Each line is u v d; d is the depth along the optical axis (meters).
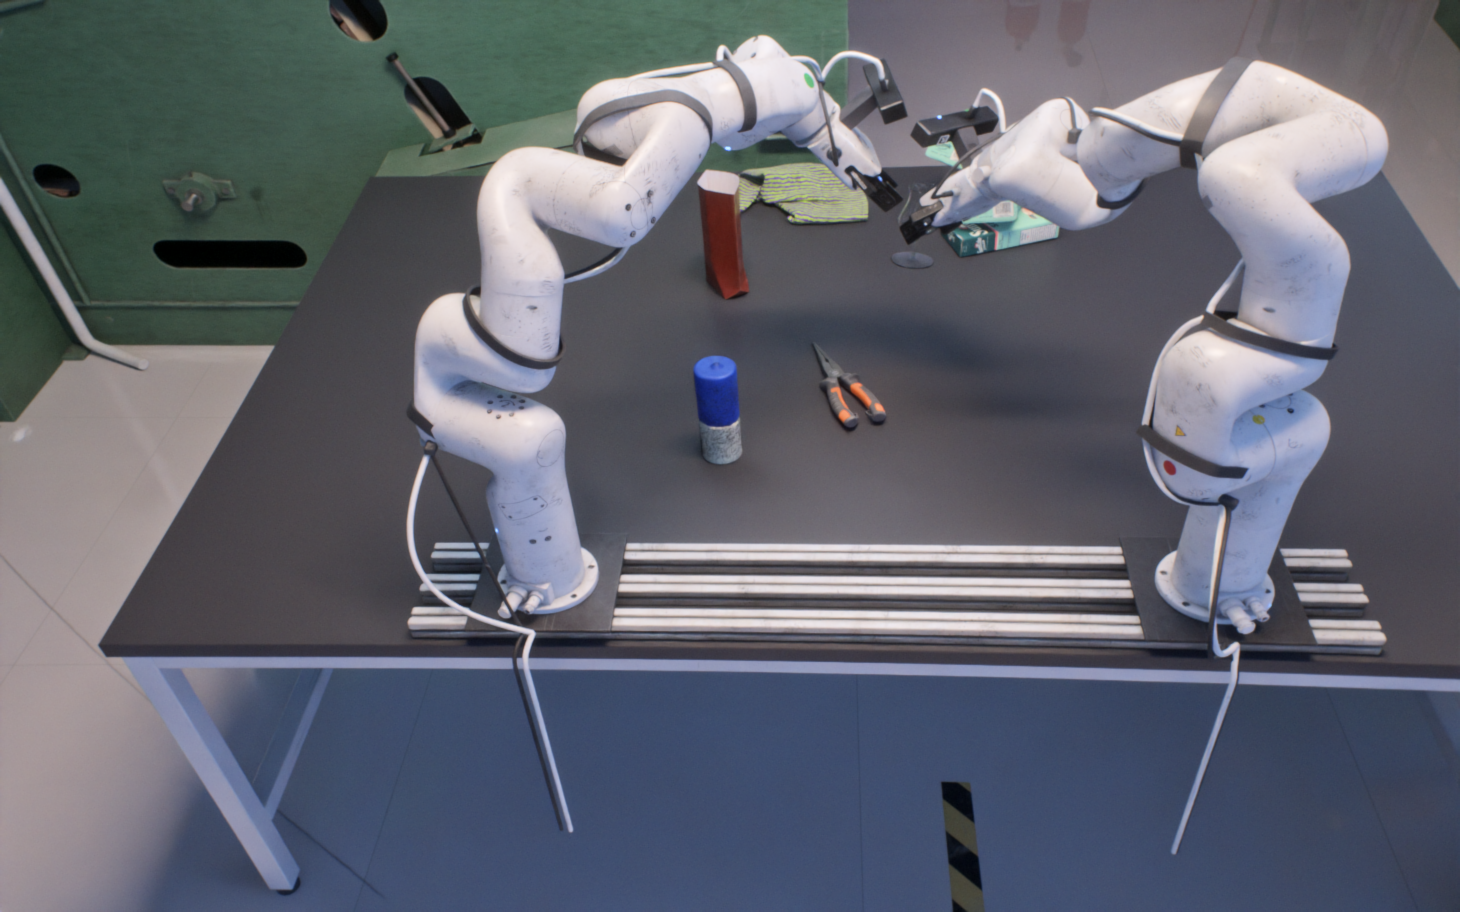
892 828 2.143
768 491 1.780
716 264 2.123
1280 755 2.216
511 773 2.272
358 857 2.166
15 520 2.877
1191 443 1.293
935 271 2.183
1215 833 2.110
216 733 1.842
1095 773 2.204
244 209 3.047
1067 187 1.525
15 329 3.158
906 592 1.578
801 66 1.537
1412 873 2.048
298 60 2.766
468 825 2.197
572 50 2.702
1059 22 4.587
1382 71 4.108
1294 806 2.142
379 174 2.813
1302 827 2.113
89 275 3.223
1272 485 1.376
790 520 1.732
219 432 3.078
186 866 2.179
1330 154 1.205
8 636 2.610
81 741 2.395
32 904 2.151
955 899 2.042
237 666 1.671
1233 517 1.405
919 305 2.108
